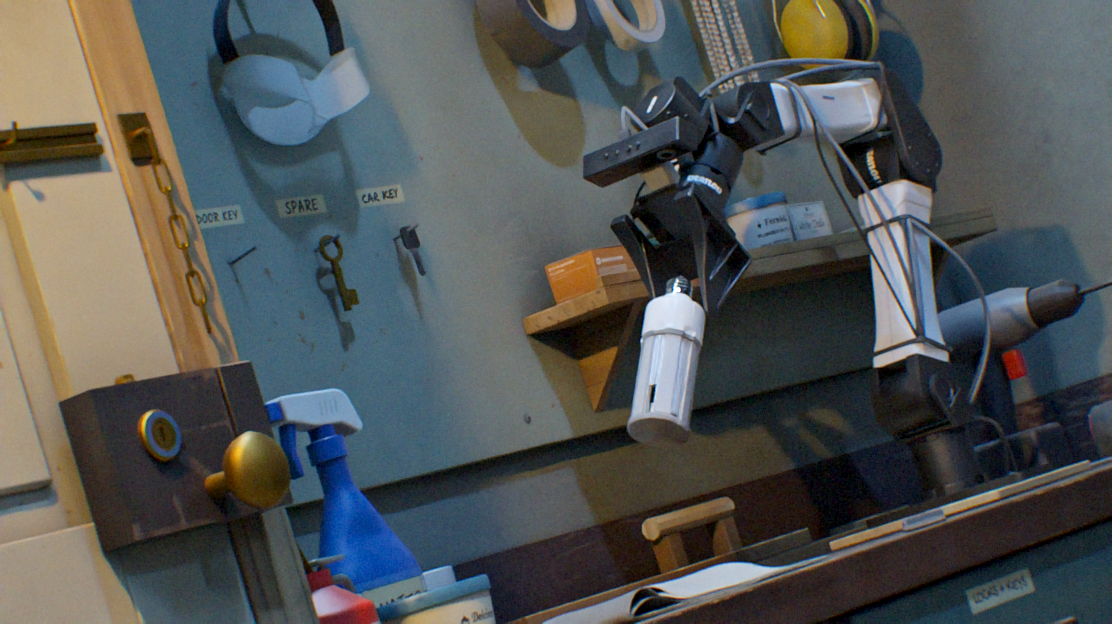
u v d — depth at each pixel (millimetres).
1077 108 3872
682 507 3411
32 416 2049
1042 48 3891
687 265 3173
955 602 2869
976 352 3550
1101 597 3073
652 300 3137
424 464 3087
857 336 3758
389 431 3062
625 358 3391
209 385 2131
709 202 3106
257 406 2162
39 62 2142
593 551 3270
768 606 2620
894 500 3737
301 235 3049
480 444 3162
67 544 2031
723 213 3517
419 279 3166
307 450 2744
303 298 3024
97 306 2115
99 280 2124
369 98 3190
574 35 3359
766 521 3524
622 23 3477
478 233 3261
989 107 3942
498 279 3263
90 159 2152
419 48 3277
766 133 3242
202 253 2211
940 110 3982
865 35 3798
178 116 2966
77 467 2074
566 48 3343
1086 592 3054
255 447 2068
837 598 2701
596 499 3310
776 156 3739
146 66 2224
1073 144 3880
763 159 3716
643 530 3235
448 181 3248
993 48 3930
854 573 2732
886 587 2764
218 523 2129
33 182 2104
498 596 3133
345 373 3038
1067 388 3916
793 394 3651
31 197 2098
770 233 3514
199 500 2090
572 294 3272
